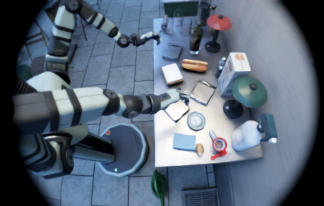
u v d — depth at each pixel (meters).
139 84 1.891
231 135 0.622
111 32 0.629
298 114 0.381
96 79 1.986
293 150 0.400
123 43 0.668
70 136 0.449
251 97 0.485
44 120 0.204
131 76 1.964
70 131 0.471
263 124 0.402
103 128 1.637
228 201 0.950
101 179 1.378
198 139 0.633
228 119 0.666
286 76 0.423
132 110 0.360
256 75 0.602
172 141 0.637
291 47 0.381
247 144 0.479
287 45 0.398
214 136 0.605
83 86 1.946
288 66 0.409
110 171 1.188
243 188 0.757
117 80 1.949
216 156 0.583
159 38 0.730
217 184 1.224
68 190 1.330
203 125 0.641
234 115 0.658
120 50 2.227
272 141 0.356
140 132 1.336
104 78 1.982
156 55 0.890
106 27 0.596
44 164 0.294
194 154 0.605
